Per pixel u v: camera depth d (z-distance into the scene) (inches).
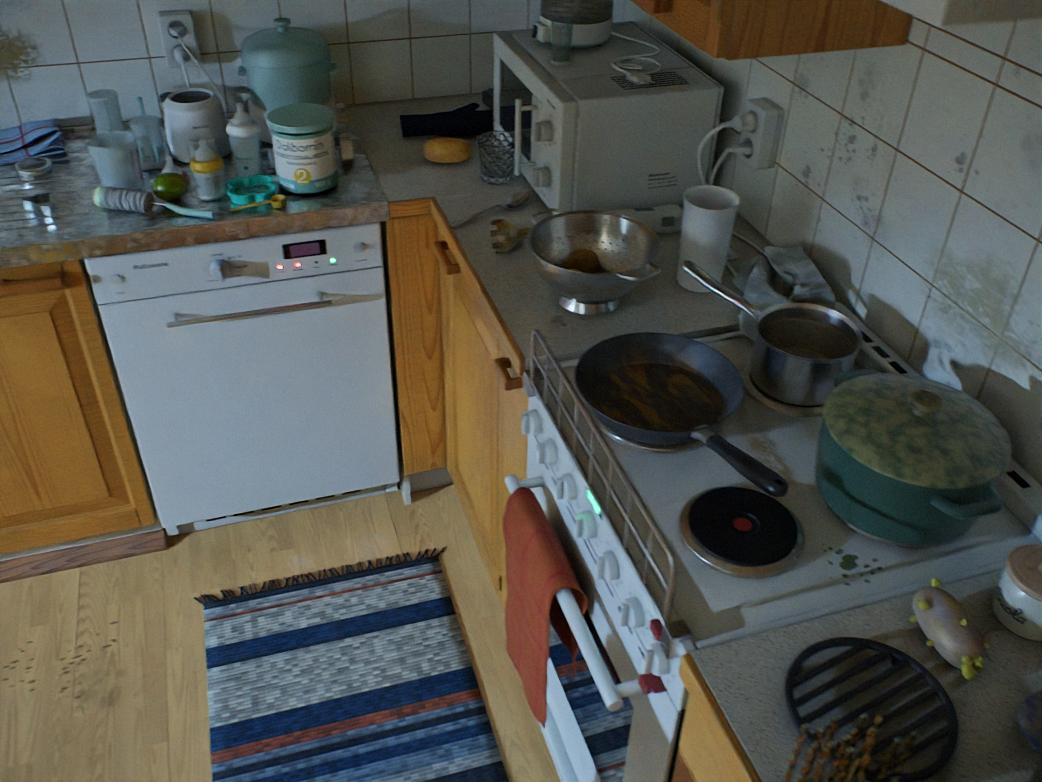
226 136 84.42
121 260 75.00
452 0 93.25
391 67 95.19
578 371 57.63
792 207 70.83
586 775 65.22
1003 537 50.37
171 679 83.16
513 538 60.68
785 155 70.57
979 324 54.57
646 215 73.79
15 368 77.71
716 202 67.51
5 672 83.35
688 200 66.93
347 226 79.43
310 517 99.33
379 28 92.64
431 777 76.15
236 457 89.62
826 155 65.78
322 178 78.99
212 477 90.10
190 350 81.63
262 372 85.12
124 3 84.57
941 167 55.43
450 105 96.66
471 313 76.31
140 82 88.76
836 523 50.92
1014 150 50.11
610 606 53.78
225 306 80.26
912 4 29.30
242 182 80.19
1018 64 48.95
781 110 69.61
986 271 53.45
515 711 81.37
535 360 58.01
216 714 80.27
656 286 68.99
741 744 39.59
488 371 73.53
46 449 82.93
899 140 58.50
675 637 43.99
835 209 65.89
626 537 48.09
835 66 63.17
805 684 41.98
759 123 70.05
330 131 77.96
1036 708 40.93
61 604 89.47
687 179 77.14
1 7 81.84
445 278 83.20
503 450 73.02
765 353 57.71
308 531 97.72
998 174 51.42
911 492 46.34
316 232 78.78
